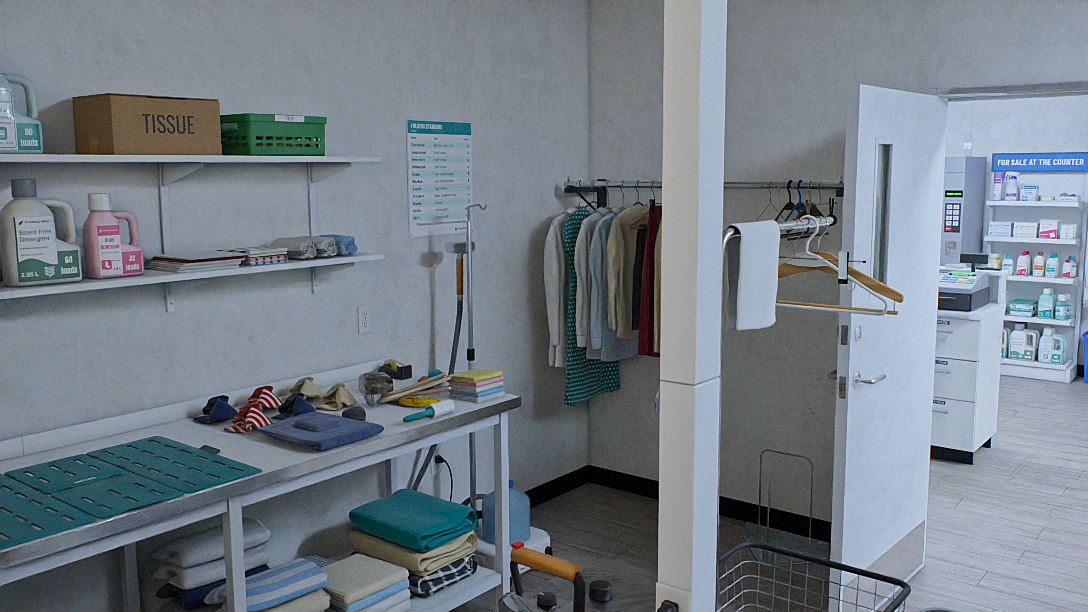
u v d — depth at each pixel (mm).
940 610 2469
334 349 3799
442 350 4289
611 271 4375
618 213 4535
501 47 4438
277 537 3653
